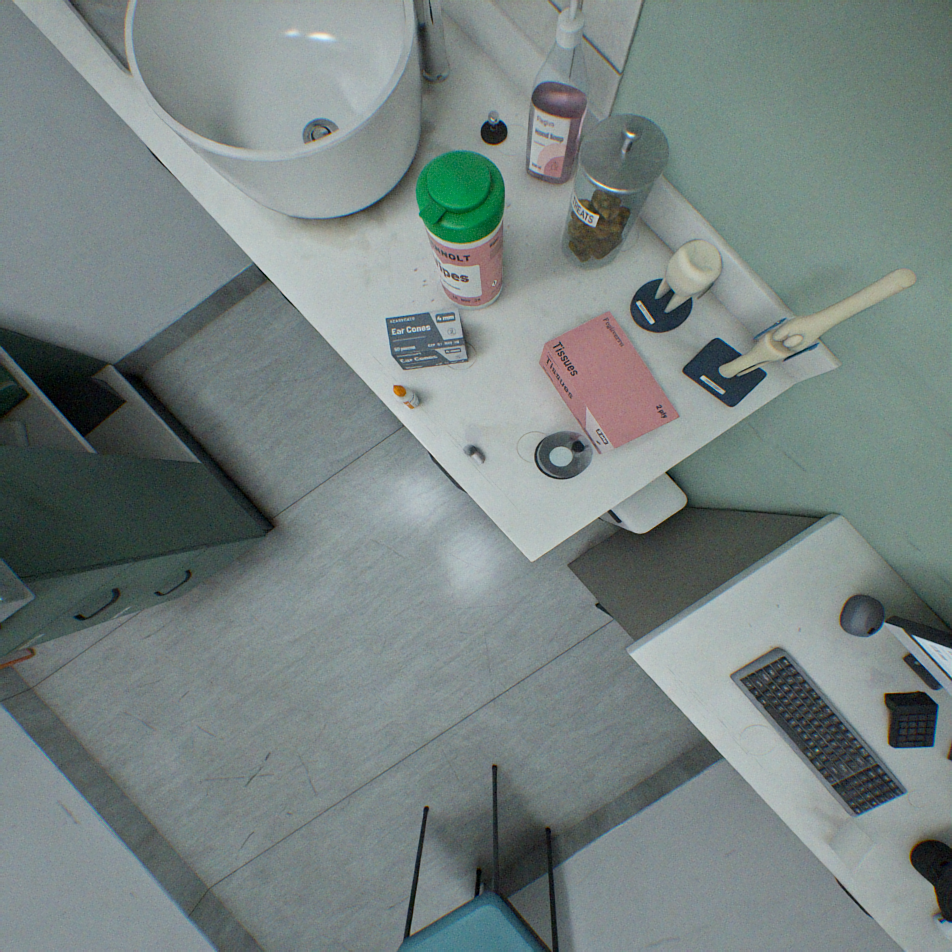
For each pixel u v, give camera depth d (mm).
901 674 641
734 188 402
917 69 256
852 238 352
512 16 451
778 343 399
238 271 1336
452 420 524
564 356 448
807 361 470
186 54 443
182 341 1444
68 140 824
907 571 621
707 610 652
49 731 1442
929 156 279
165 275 1197
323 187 435
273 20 467
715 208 433
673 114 396
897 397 427
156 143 535
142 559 863
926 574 592
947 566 548
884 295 292
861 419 483
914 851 640
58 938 1137
